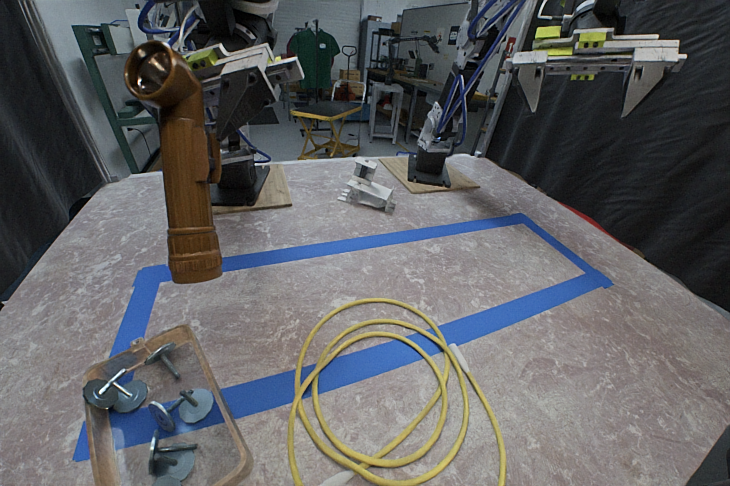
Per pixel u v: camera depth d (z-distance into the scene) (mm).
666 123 503
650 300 461
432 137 712
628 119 573
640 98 255
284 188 649
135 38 1492
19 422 222
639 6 490
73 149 531
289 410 276
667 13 452
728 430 1018
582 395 311
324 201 632
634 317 423
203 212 232
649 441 266
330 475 234
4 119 359
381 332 359
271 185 656
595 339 382
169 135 209
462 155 1021
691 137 460
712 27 397
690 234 486
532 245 570
